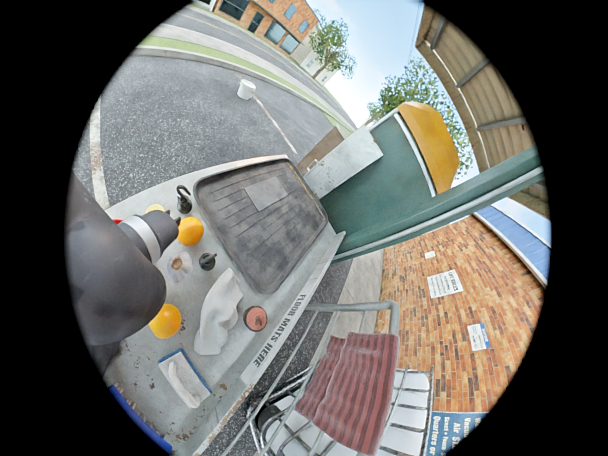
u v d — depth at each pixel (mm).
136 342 106
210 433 90
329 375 396
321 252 607
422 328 1621
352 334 470
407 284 2627
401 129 474
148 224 109
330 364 441
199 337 193
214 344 199
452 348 1002
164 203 230
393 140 522
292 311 373
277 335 309
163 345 146
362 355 356
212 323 207
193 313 219
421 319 1762
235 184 398
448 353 998
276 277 405
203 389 148
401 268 3165
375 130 544
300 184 655
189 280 237
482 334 757
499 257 1095
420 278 2462
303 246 531
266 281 377
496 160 622
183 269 190
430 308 1777
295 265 452
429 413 254
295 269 473
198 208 297
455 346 986
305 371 1050
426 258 2732
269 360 248
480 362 557
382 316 2448
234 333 266
